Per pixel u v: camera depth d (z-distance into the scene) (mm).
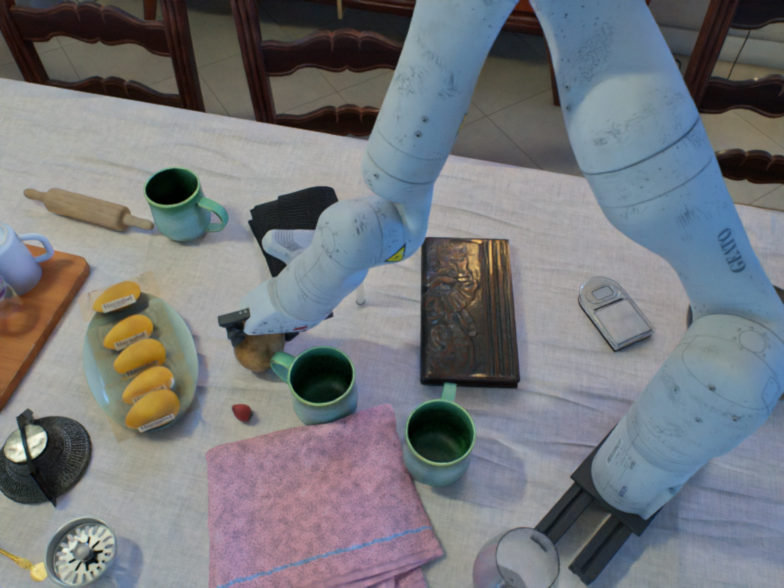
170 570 785
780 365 543
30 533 807
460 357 926
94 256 1049
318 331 975
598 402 915
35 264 987
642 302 1010
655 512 794
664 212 487
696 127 473
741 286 550
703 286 572
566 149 2295
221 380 928
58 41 2610
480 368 917
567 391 924
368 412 854
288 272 744
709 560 799
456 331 949
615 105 467
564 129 2353
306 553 767
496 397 918
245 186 1133
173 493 837
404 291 1017
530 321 989
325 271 665
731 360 534
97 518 774
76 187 1132
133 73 2503
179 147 1174
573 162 2260
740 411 541
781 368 543
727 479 856
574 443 881
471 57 470
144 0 2483
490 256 1027
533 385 929
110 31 1448
